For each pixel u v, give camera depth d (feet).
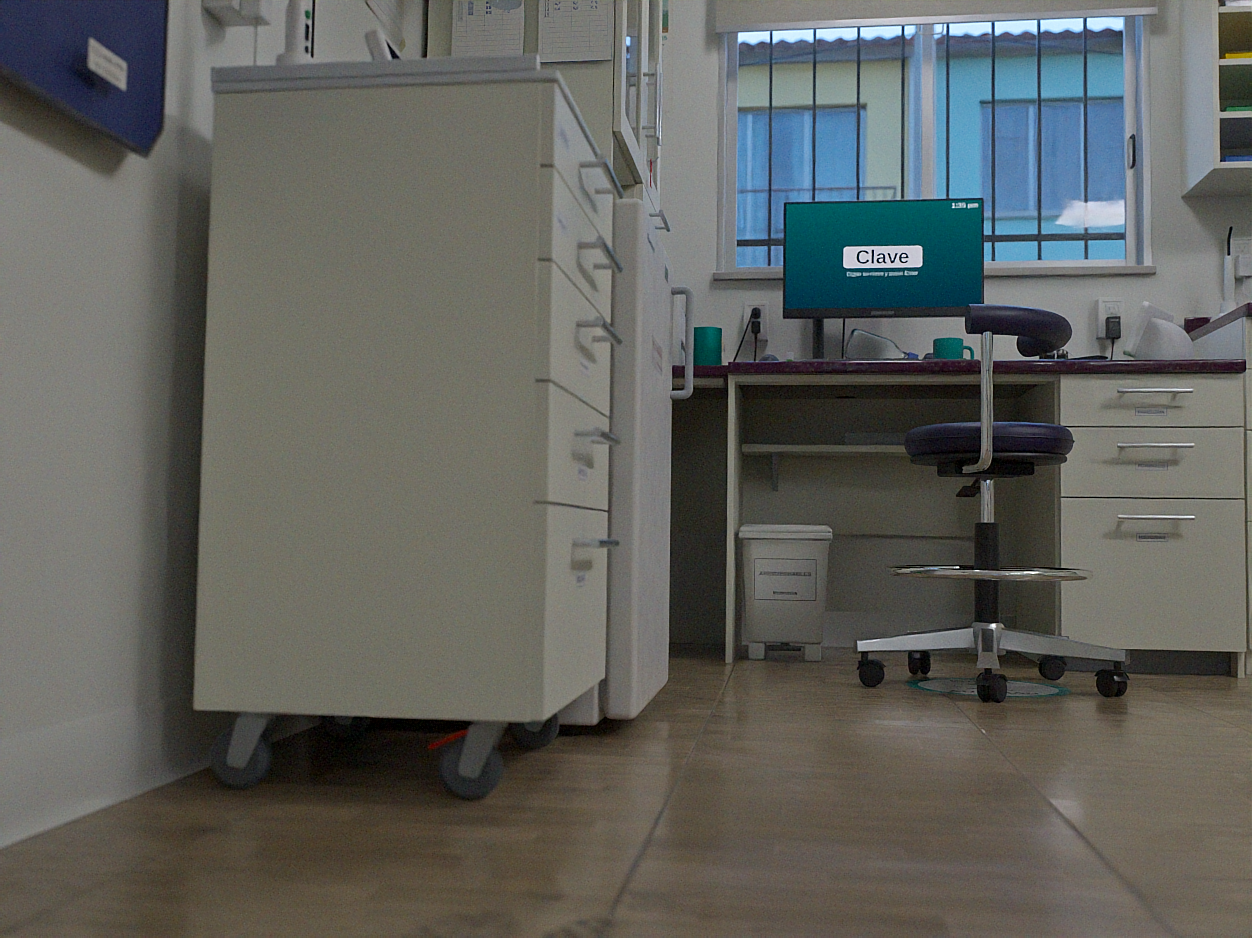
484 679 4.623
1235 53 10.740
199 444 5.324
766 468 11.925
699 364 10.412
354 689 4.690
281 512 4.770
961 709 7.525
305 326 4.799
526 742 5.870
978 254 10.989
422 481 4.699
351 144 4.815
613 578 6.246
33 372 4.167
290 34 5.091
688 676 9.084
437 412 4.706
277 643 4.743
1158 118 11.673
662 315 7.243
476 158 4.741
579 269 5.253
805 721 6.936
